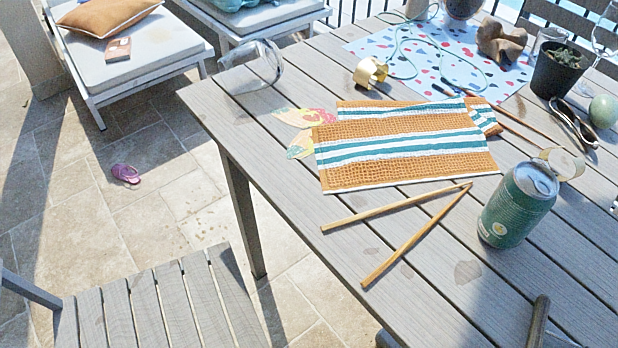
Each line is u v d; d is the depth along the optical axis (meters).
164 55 1.470
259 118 0.595
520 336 0.360
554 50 0.654
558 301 0.385
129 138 1.622
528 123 0.605
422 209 0.480
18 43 1.576
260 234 1.296
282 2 1.815
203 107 0.613
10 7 1.452
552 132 0.592
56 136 1.628
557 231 0.453
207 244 1.263
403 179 0.507
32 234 1.254
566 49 0.620
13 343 0.972
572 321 0.368
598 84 0.712
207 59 2.085
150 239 1.267
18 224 1.281
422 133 0.564
